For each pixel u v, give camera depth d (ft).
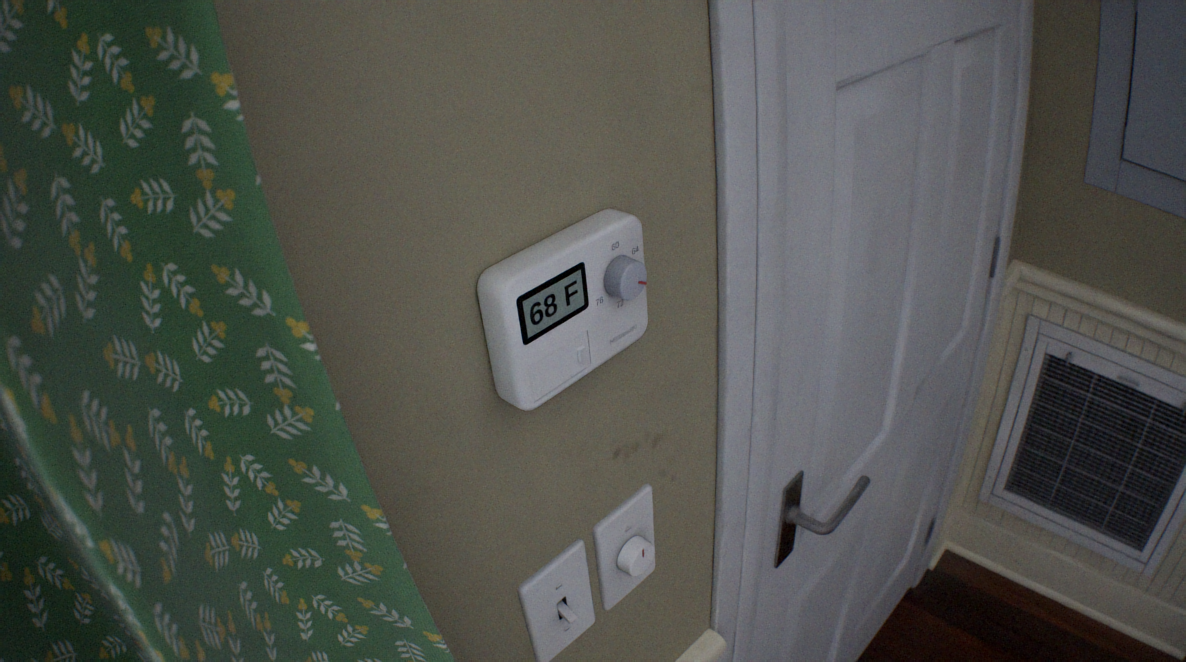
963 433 5.360
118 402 0.679
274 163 1.036
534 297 1.408
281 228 1.083
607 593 2.129
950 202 3.448
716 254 1.964
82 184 0.675
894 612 6.194
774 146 1.916
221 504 0.933
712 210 1.885
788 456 2.820
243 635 0.868
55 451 0.482
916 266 3.275
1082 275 4.676
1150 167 3.878
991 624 5.845
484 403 1.534
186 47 0.650
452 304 1.386
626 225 1.530
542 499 1.781
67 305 0.596
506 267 1.395
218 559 0.872
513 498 1.702
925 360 3.968
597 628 2.202
